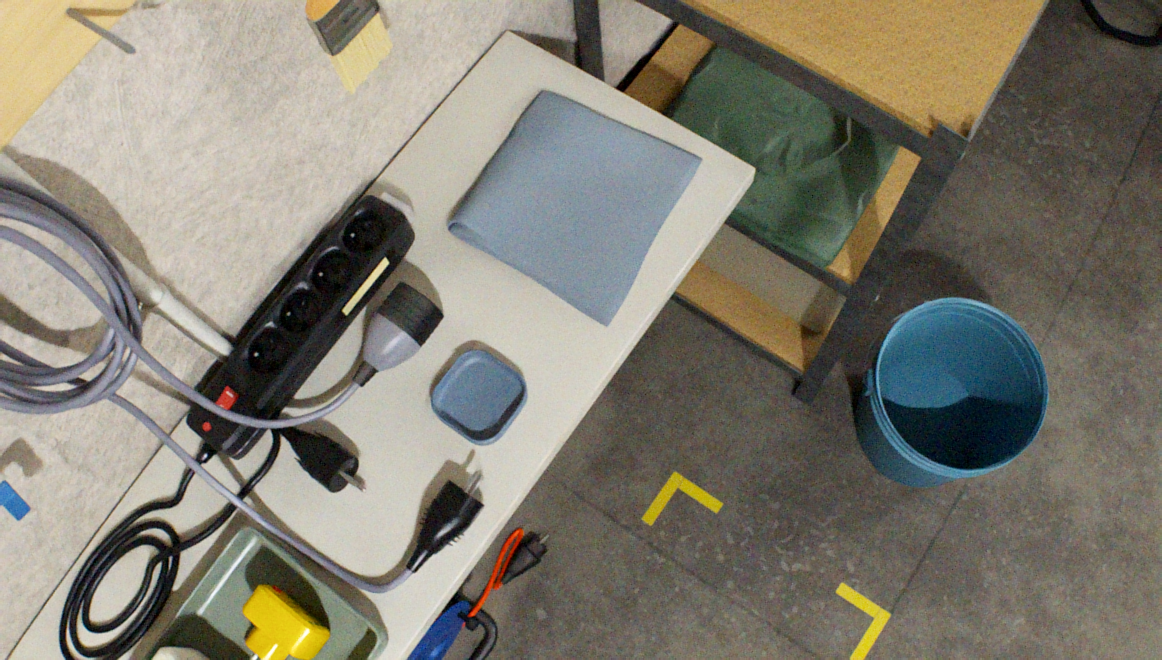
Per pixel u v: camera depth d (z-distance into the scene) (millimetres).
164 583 752
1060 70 1801
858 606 1492
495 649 1508
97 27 444
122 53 528
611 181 845
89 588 750
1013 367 1425
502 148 861
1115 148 1735
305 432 767
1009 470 1546
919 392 1600
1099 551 1488
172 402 783
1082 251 1668
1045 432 1563
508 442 778
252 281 792
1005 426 1455
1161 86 1778
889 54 833
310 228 826
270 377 766
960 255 1681
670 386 1635
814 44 841
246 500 775
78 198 563
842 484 1560
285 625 685
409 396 797
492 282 826
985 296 1652
